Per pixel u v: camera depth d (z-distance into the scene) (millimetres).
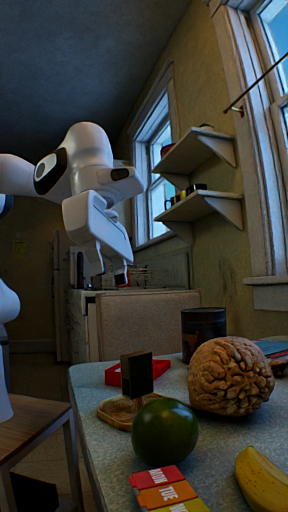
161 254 2035
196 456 265
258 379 325
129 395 373
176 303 1090
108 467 250
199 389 346
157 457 230
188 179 1622
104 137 526
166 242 1947
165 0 1510
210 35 1335
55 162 511
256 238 1059
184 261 1617
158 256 2087
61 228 4163
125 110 2854
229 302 1256
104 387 505
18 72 2099
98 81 2353
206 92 1419
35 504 650
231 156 1191
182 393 462
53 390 2324
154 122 2370
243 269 1166
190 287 1623
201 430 324
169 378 549
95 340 1399
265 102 1094
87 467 289
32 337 3810
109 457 270
